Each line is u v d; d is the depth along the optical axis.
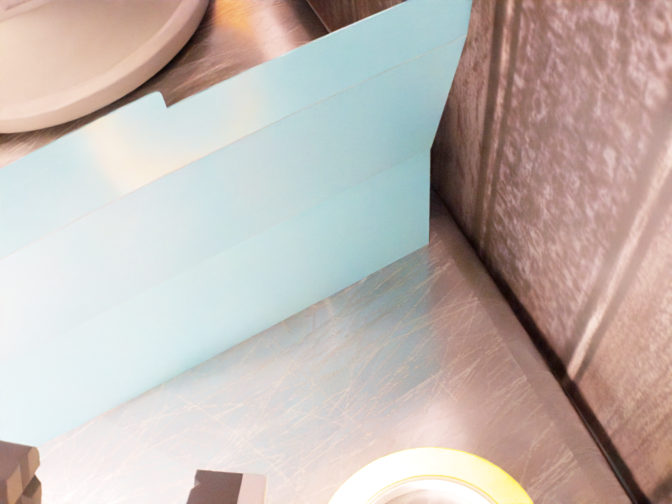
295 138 0.263
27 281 0.249
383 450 0.356
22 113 0.479
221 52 0.522
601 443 0.374
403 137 0.316
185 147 0.230
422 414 0.364
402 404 0.368
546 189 0.320
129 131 0.210
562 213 0.315
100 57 0.490
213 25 0.539
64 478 0.362
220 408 0.377
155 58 0.499
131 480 0.359
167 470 0.361
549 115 0.289
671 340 0.266
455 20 0.246
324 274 0.386
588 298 0.324
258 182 0.280
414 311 0.396
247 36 0.528
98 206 0.231
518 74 0.299
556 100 0.279
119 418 0.378
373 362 0.382
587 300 0.325
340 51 0.230
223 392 0.381
